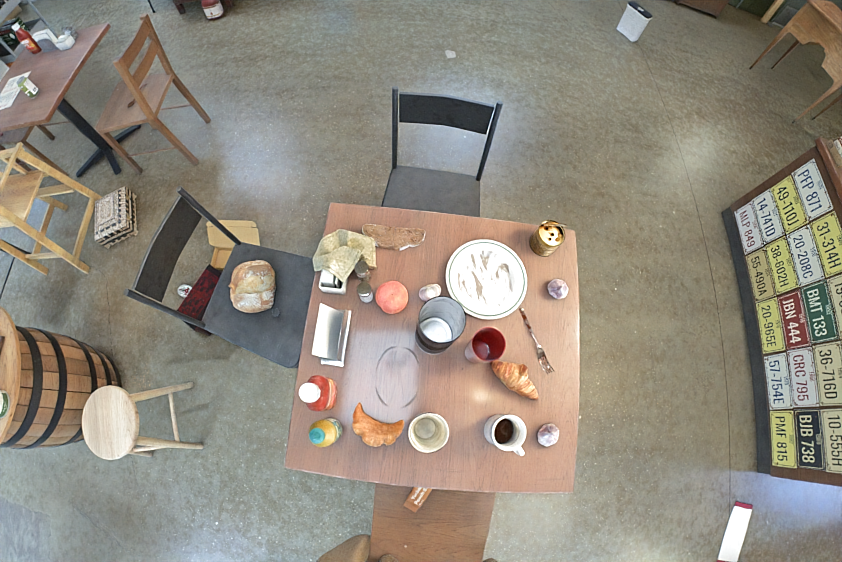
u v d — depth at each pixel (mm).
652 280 1790
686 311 1730
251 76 2274
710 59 2523
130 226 1806
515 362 920
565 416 871
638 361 1645
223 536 1365
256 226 1876
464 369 914
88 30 1483
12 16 2935
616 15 2643
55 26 2769
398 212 1060
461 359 923
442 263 1009
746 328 1687
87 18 2755
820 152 1187
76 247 1684
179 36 2497
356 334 943
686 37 2615
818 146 1195
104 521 1342
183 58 2385
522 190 1959
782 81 2529
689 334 1687
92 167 2043
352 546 981
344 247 966
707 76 2427
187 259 1813
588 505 1422
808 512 1310
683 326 1702
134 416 1125
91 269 1791
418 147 2046
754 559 1257
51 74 1365
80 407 1234
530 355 926
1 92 1351
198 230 1870
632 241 1866
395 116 1214
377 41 2384
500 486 816
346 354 925
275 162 2014
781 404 1362
